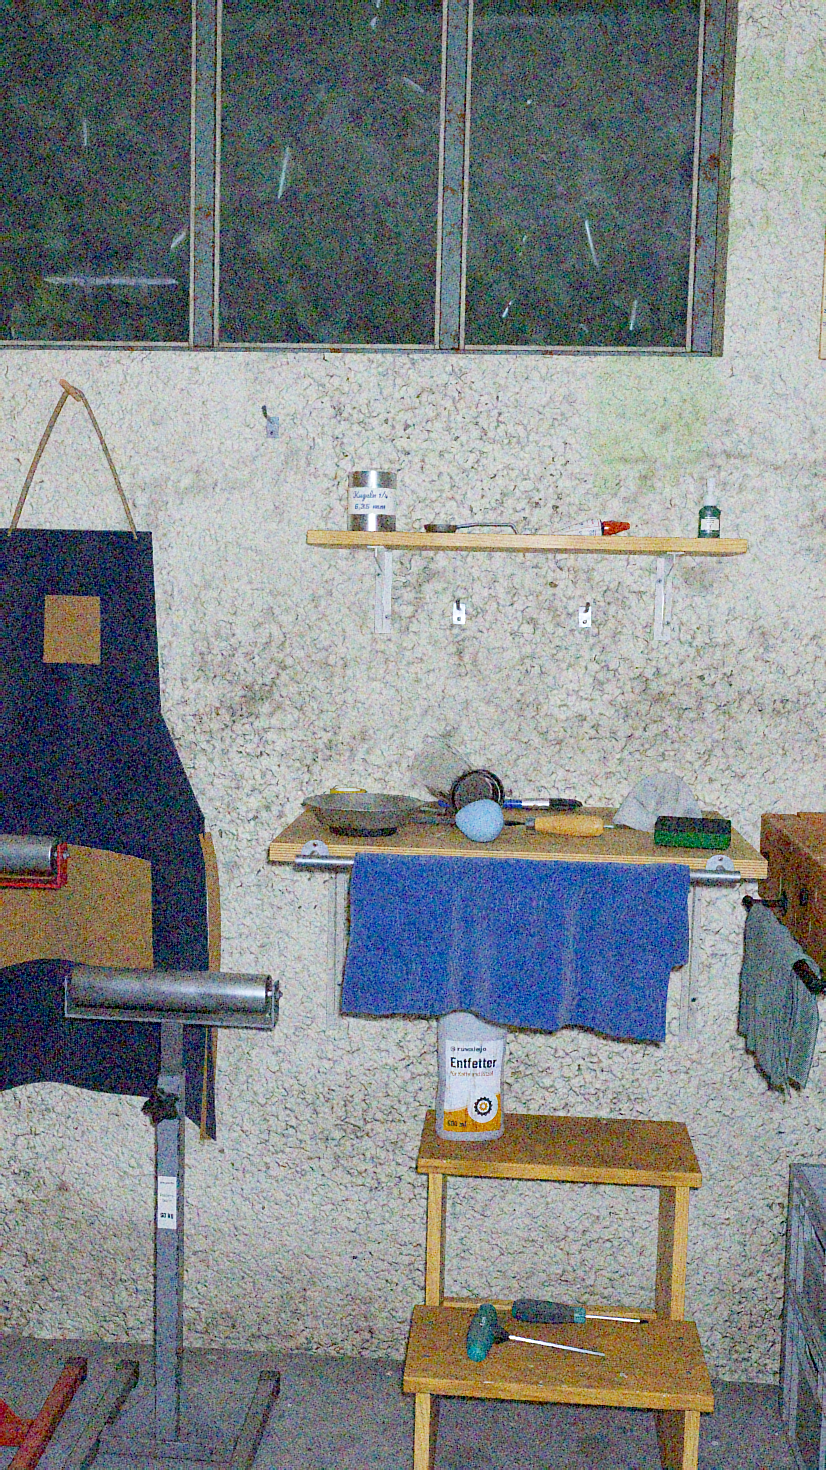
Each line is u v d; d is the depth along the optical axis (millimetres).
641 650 1964
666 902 1526
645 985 1539
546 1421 1941
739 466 1934
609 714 1978
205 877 1997
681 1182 1780
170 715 2023
